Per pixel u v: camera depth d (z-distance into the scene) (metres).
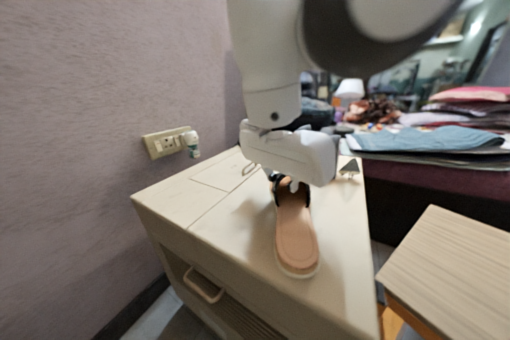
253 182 0.434
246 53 0.181
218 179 0.460
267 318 0.255
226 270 0.264
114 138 0.444
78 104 0.373
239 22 0.168
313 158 0.205
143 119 0.498
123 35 0.420
